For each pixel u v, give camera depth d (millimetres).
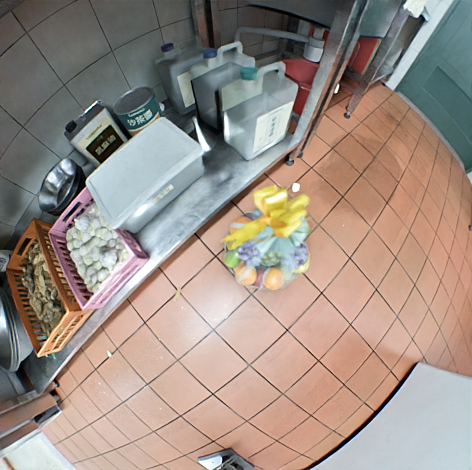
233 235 411
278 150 610
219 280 697
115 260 465
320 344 640
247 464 497
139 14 279
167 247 541
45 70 223
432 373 426
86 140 415
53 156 487
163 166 458
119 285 490
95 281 472
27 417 257
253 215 593
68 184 544
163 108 645
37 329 404
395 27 248
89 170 609
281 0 259
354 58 624
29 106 267
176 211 564
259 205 416
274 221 399
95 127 411
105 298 481
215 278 698
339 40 234
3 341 369
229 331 657
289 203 356
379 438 378
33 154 401
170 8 317
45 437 418
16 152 328
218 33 497
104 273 476
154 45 437
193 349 642
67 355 458
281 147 613
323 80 364
